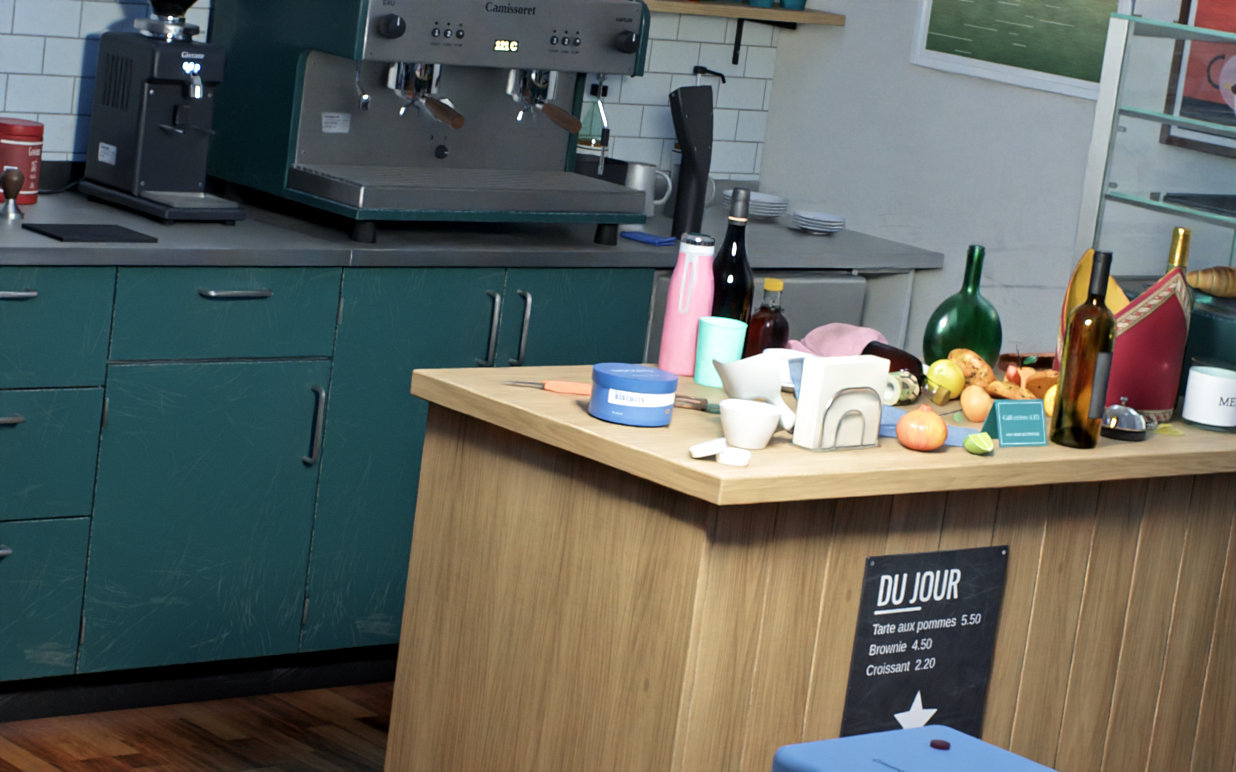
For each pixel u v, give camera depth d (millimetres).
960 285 7076
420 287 6157
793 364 4964
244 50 6294
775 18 7140
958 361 5099
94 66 6260
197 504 5921
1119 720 5034
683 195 6729
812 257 6825
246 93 6292
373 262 6042
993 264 7003
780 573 4441
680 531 4360
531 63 6327
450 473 4728
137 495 5827
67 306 5637
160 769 5681
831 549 4499
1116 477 4824
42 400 5647
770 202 7243
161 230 5924
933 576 4647
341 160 6291
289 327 5971
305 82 6191
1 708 5819
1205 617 5124
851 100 7309
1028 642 4839
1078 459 4755
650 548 4406
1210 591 5117
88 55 6246
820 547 4483
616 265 6456
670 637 4380
